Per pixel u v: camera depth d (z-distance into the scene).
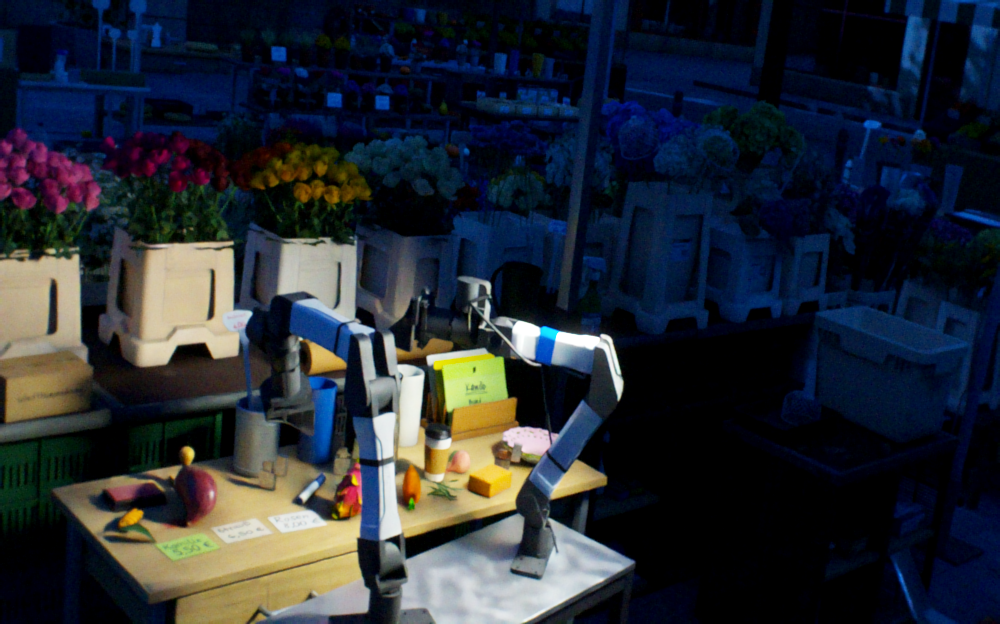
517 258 3.932
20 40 7.721
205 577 2.212
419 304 2.514
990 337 4.970
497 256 3.841
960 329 5.664
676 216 3.993
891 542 4.217
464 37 17.740
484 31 18.160
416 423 2.949
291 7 12.069
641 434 4.354
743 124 4.602
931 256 5.842
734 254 4.333
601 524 4.432
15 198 2.658
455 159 10.026
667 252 3.996
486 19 18.720
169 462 2.887
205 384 2.954
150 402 2.791
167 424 2.853
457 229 3.923
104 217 3.403
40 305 2.822
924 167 9.132
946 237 6.257
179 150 3.020
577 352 2.479
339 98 9.512
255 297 3.395
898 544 4.210
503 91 11.341
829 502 3.804
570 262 3.496
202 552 2.295
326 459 2.777
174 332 3.042
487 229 3.819
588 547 2.686
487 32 18.224
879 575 4.121
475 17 18.554
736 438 4.063
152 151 2.990
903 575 0.456
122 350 3.041
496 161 10.604
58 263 2.813
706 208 4.100
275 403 2.365
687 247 4.105
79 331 2.883
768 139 4.589
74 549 2.462
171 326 3.046
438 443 2.742
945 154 14.709
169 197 3.062
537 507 2.539
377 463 2.179
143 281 2.980
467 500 2.705
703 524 4.681
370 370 2.163
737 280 4.326
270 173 3.208
